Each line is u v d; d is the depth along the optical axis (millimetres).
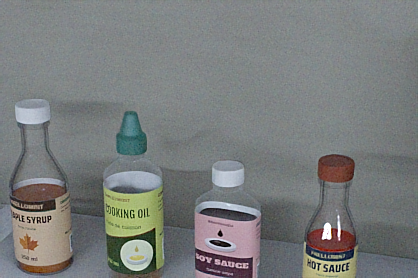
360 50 964
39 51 1062
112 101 1064
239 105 1025
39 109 933
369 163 1013
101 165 1103
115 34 1028
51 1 1032
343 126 1003
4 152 1132
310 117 1009
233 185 903
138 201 936
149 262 971
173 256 1043
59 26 1042
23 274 1003
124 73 1045
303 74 991
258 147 1040
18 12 1048
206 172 1070
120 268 972
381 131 994
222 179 900
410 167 1003
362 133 1001
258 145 1039
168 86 1038
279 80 1001
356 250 911
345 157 890
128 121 921
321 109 1002
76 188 1126
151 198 942
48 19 1042
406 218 1029
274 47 987
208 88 1026
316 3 955
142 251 962
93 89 1064
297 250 1059
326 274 908
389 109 982
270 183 1055
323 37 968
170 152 1072
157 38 1017
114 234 958
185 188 1086
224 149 1052
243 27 986
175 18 1002
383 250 1053
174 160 1075
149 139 1072
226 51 1003
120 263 969
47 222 972
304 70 989
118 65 1043
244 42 993
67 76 1066
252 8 975
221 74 1015
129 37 1025
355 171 1022
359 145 1008
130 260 964
